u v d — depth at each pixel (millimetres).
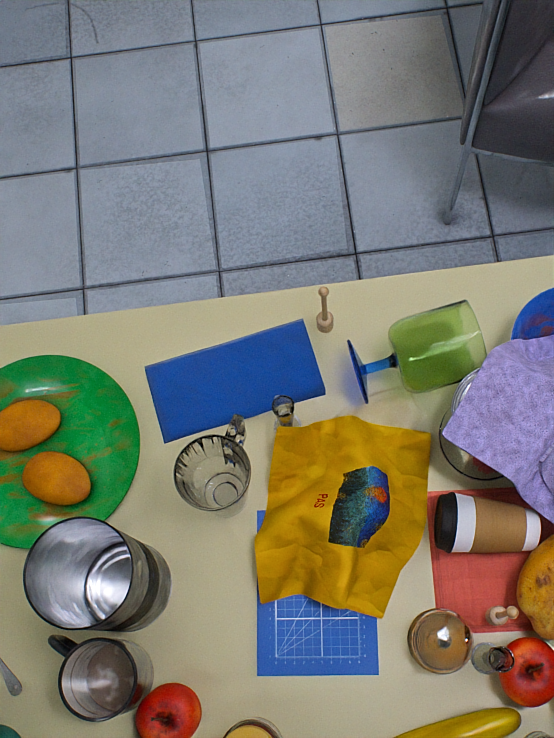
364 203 1934
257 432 1026
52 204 1972
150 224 1946
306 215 1933
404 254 1894
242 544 990
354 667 944
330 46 2054
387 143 1973
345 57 2043
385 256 1895
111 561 989
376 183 1946
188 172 1978
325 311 1007
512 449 881
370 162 1962
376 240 1907
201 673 953
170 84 2046
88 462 1021
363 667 944
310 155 1975
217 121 2012
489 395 902
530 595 904
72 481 996
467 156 1641
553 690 884
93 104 2041
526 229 1897
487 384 904
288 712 937
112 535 932
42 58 2085
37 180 1992
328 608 963
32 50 2093
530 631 948
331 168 1963
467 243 1894
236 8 2098
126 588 980
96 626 794
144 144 2004
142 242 1934
